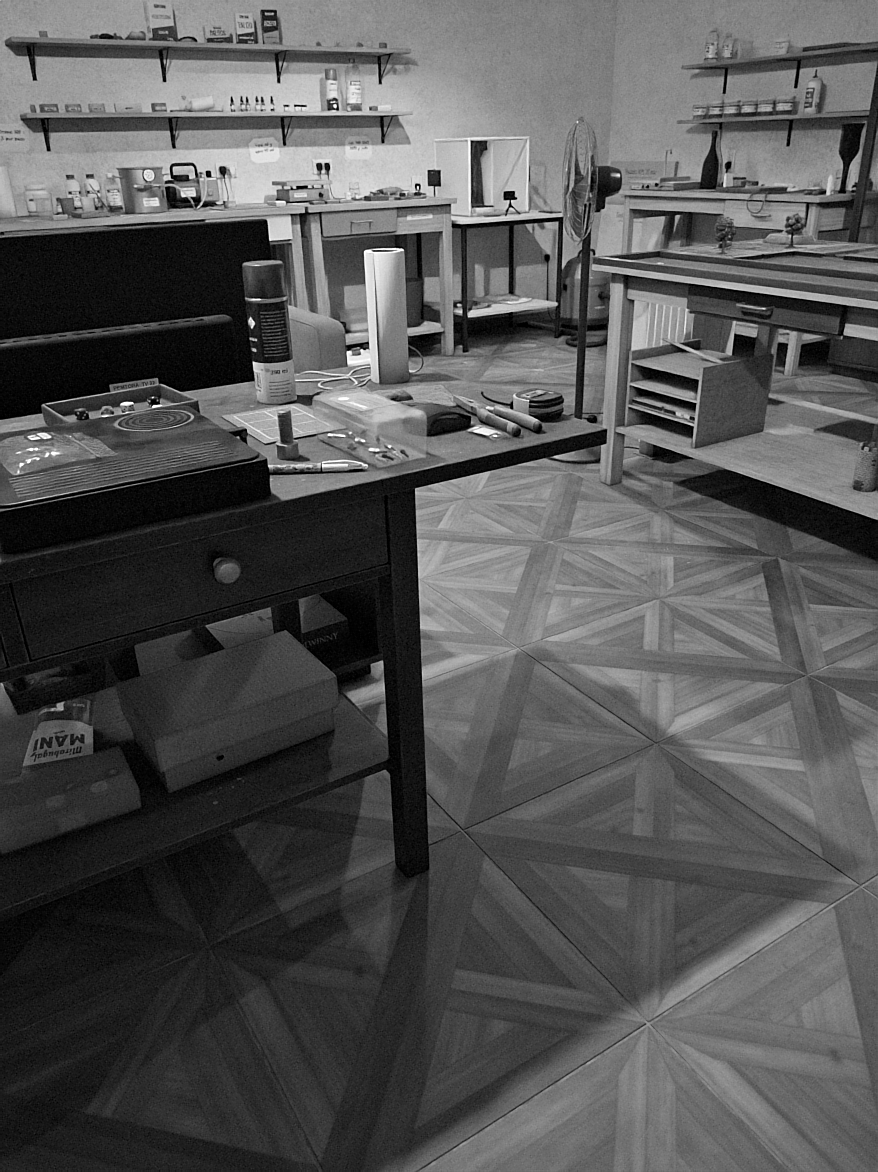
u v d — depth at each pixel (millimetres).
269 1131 1140
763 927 1416
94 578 1046
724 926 1419
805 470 2695
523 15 5408
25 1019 1297
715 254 2936
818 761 1788
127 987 1343
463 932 1421
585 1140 1120
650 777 1756
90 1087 1200
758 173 5159
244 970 1365
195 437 1136
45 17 4174
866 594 2433
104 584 1055
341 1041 1252
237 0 4568
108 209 4447
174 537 1022
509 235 5863
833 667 2103
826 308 2340
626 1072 1201
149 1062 1231
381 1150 1115
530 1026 1267
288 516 1090
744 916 1437
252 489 1068
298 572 1190
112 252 1610
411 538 1263
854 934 1399
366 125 5151
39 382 1587
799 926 1417
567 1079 1194
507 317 6134
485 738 1884
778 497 3104
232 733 1388
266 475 1071
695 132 5455
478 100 5456
